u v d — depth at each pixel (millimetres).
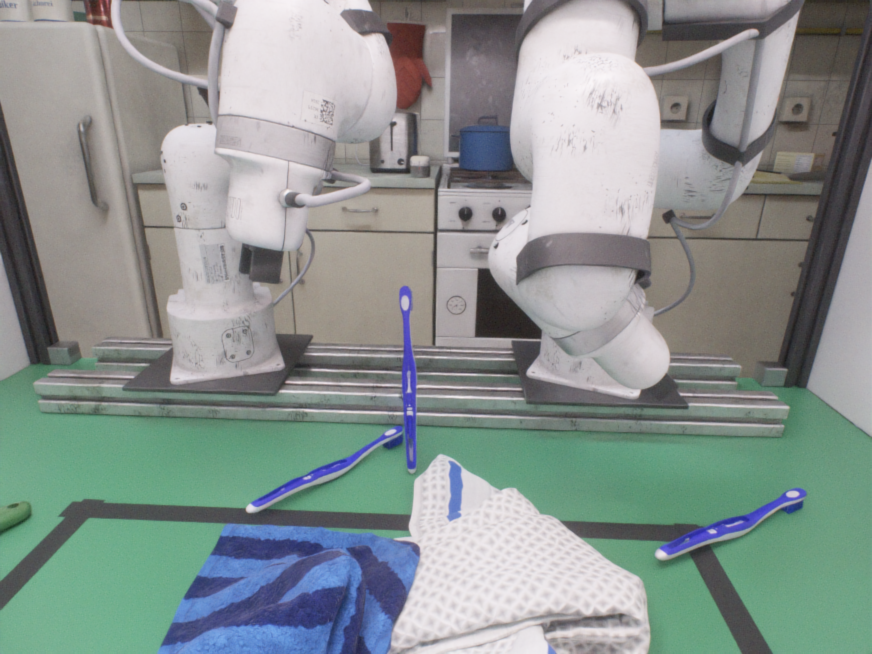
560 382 640
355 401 632
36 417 648
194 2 330
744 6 388
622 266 325
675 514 499
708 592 416
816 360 724
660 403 601
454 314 1735
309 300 1834
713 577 430
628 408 618
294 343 750
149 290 1881
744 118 445
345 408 643
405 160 1799
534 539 407
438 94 2078
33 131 1638
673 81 2021
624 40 350
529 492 526
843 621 393
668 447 602
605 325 393
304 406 645
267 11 317
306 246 1769
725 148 484
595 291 336
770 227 1673
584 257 321
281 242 351
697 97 2036
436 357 728
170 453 581
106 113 1624
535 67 360
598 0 339
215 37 336
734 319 1782
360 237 1750
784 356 747
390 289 1806
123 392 642
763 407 610
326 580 345
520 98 372
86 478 539
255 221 345
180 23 2038
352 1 393
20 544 455
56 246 1761
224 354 638
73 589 412
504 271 390
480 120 2027
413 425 546
